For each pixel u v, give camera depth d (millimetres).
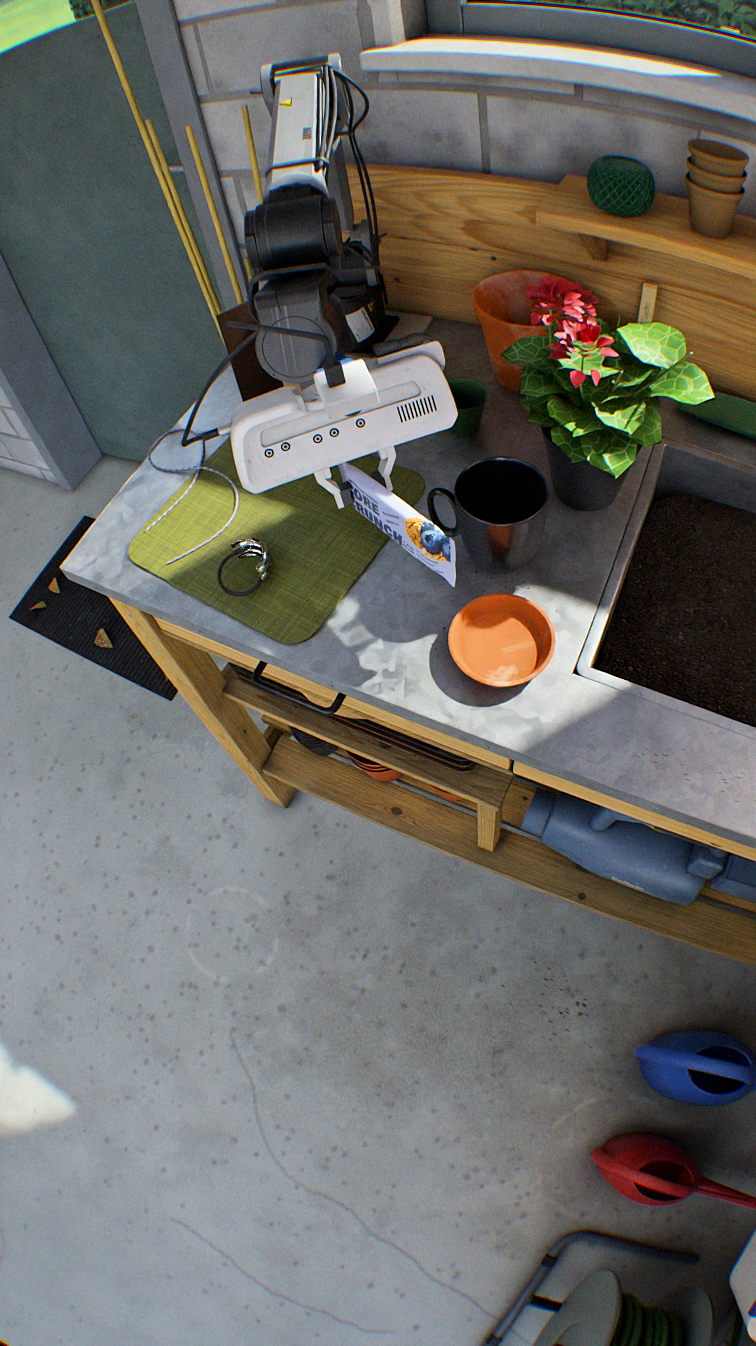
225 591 731
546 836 1108
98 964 1362
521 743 621
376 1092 1187
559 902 1347
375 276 818
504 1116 1134
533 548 671
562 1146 1085
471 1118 1140
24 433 1951
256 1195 1079
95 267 1415
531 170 722
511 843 1207
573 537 728
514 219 758
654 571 775
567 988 1255
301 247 482
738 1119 1048
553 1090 1150
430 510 693
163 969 1350
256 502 799
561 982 1263
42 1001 1319
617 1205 996
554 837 1099
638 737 610
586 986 1252
